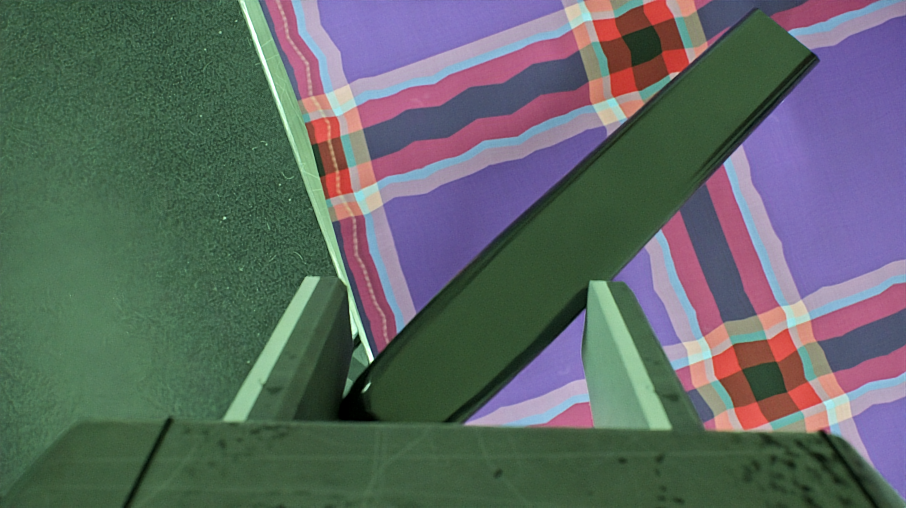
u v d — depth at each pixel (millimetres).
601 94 279
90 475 68
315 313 122
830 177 278
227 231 1078
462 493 66
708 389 274
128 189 1080
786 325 275
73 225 1077
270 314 1072
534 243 141
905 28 282
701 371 274
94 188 1080
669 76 280
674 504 65
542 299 136
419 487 67
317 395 111
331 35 280
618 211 149
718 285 276
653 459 71
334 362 124
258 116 1087
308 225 1079
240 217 1079
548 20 281
